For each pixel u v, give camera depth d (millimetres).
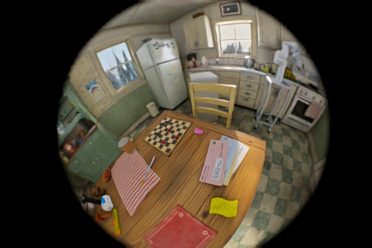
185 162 420
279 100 1050
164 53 1270
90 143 821
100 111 1137
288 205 369
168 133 586
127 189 327
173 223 210
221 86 576
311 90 472
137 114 1954
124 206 253
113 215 196
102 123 1236
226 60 1580
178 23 1261
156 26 1172
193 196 295
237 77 1335
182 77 1933
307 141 759
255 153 368
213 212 218
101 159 1032
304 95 603
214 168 362
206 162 391
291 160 734
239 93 1528
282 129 1143
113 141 1286
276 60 553
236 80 1376
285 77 749
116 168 432
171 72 1618
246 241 284
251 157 361
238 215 199
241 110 1740
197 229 185
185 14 976
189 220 217
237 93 1563
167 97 1823
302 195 329
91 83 782
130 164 446
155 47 1067
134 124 1954
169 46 1260
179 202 282
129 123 1830
